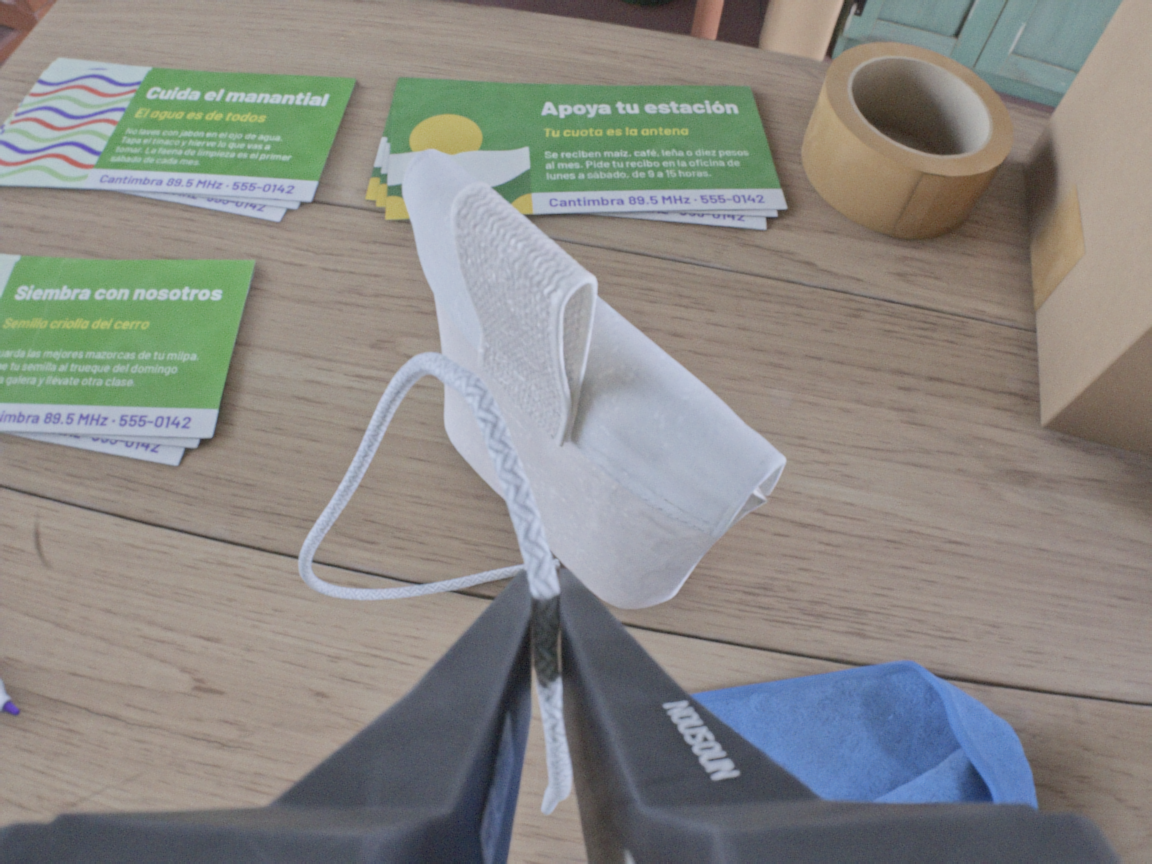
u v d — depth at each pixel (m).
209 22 0.490
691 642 0.319
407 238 0.408
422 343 0.379
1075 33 1.408
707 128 0.452
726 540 0.340
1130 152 0.332
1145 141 0.320
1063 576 0.337
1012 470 0.361
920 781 0.282
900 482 0.356
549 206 0.418
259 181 0.419
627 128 0.449
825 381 0.379
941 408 0.375
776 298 0.401
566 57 0.481
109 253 0.398
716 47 0.493
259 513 0.336
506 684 0.092
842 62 0.419
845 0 1.563
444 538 0.335
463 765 0.074
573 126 0.447
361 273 0.397
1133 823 0.287
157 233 0.405
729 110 0.460
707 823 0.053
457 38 0.486
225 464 0.346
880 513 0.348
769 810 0.061
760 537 0.341
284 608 0.317
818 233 0.423
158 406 0.354
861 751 0.296
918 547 0.342
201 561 0.324
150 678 0.301
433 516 0.339
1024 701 0.311
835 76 0.413
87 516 0.331
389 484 0.345
